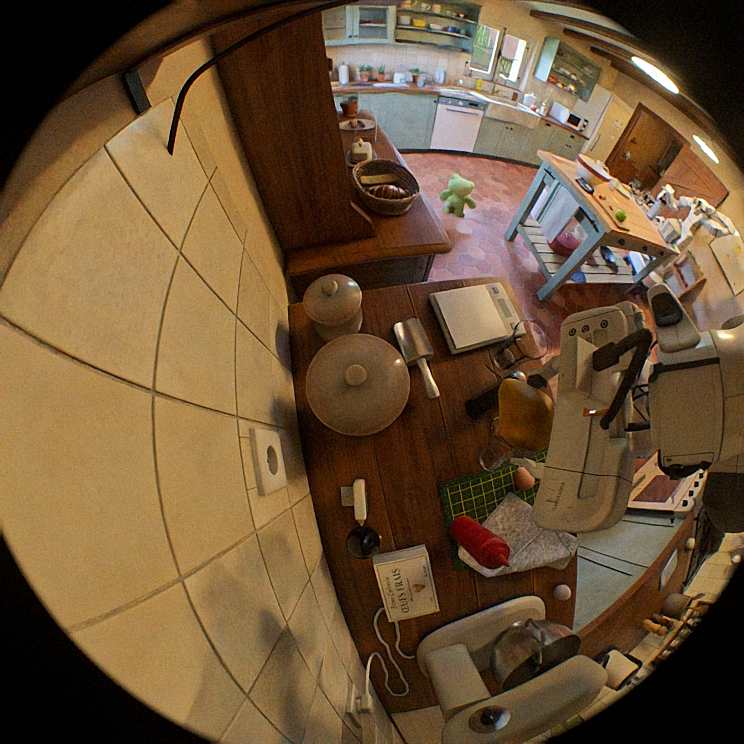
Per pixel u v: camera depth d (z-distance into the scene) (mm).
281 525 275
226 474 195
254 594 150
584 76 958
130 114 57
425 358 520
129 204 92
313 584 294
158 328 138
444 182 2149
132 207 96
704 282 1115
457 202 1791
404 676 280
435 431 503
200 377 190
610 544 690
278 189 433
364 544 349
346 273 711
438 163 2302
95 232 67
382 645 327
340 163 410
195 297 194
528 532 416
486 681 247
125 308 103
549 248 1593
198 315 198
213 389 210
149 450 108
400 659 308
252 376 314
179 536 106
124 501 74
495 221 1971
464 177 2217
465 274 1733
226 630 90
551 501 143
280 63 176
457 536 382
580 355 113
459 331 551
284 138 323
